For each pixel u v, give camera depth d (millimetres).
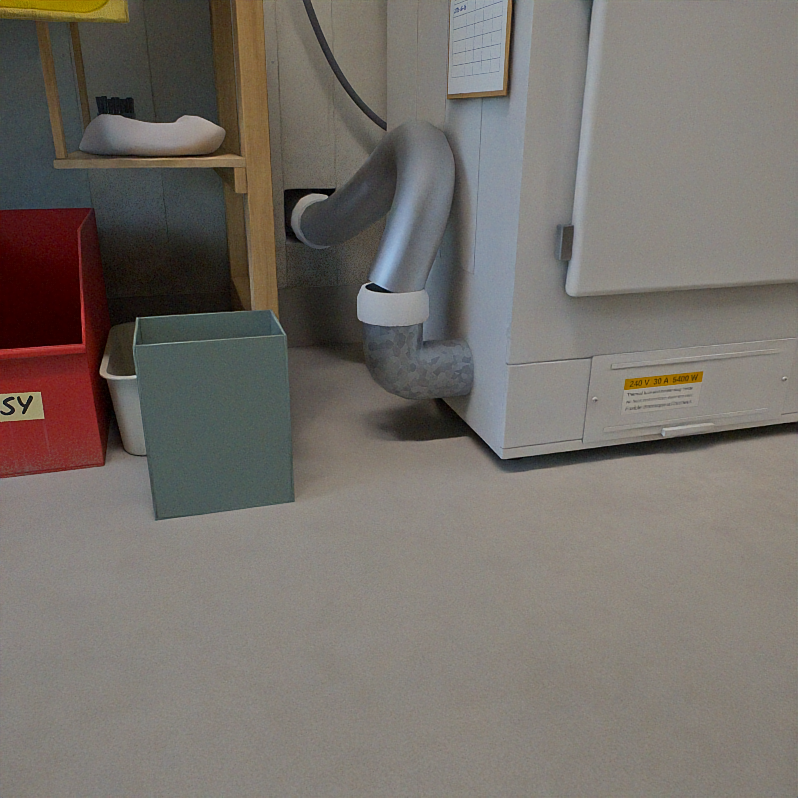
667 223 1051
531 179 998
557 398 1140
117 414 1194
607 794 616
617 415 1184
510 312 1068
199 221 1643
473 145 1134
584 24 944
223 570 916
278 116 1613
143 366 945
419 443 1281
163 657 767
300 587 884
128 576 902
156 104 1535
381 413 1410
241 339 970
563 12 930
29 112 1475
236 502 1053
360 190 1351
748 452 1260
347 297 1809
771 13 982
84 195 1558
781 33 997
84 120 1399
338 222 1432
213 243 1669
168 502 1022
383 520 1034
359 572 915
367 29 1603
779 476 1175
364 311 1162
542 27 929
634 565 935
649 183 1020
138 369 945
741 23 975
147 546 965
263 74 1036
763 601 867
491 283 1123
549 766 643
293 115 1622
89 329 1179
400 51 1434
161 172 1585
